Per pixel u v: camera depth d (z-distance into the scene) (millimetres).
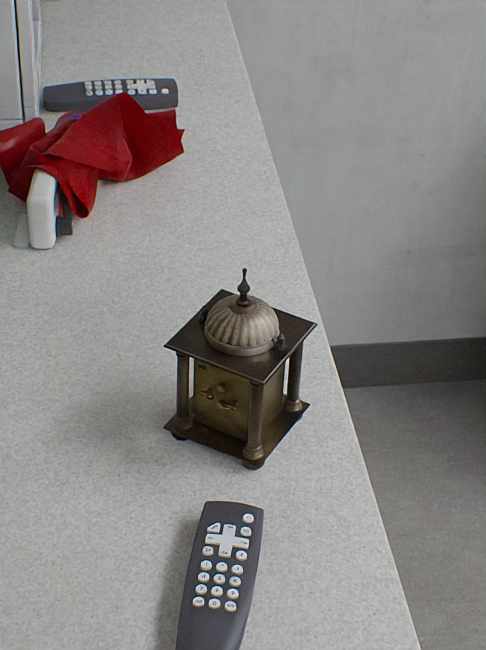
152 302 1383
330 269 2505
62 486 1164
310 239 2456
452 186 2427
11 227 1485
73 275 1416
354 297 2554
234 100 1743
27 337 1329
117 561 1097
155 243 1470
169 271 1429
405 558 2325
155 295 1393
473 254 2529
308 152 2341
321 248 2472
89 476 1175
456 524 2395
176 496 1159
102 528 1126
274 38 2198
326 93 2274
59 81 1767
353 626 1052
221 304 1151
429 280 2553
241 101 1741
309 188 2388
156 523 1133
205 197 1550
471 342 2656
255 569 1069
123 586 1076
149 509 1146
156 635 1038
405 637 1045
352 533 1132
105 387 1272
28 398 1255
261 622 1052
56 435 1216
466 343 2656
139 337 1336
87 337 1333
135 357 1310
